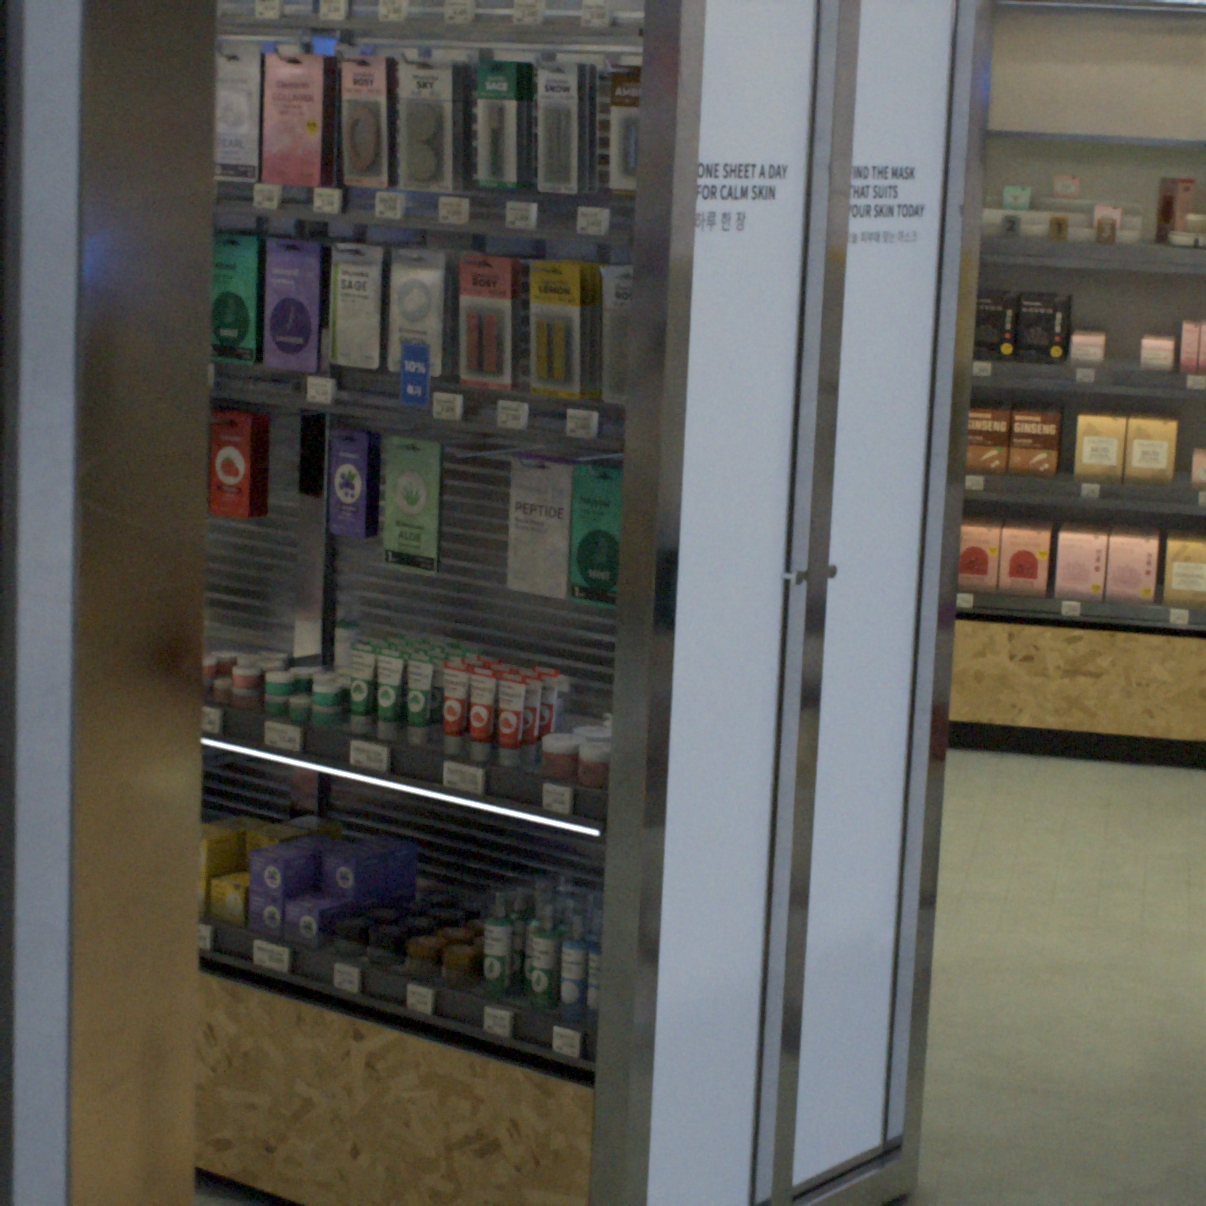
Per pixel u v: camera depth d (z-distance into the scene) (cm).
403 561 419.8
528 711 407.8
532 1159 407.4
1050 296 776.7
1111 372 765.2
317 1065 431.0
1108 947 609.0
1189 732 774.8
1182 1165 483.0
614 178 391.6
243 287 431.7
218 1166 446.5
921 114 427.2
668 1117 410.6
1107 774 770.4
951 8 429.7
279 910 436.4
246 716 434.0
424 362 404.0
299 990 475.5
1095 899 646.1
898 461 435.6
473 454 408.3
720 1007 417.4
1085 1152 487.2
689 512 393.9
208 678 442.2
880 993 453.8
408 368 405.9
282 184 424.0
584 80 392.7
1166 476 768.1
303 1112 433.9
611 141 390.9
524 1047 406.0
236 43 466.4
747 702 411.9
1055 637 777.7
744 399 400.6
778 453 409.3
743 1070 424.8
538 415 436.9
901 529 439.1
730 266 393.5
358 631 448.4
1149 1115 506.7
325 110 419.5
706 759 405.6
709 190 387.1
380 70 412.0
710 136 385.6
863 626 434.2
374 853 440.6
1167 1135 497.1
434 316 410.6
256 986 437.9
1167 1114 507.6
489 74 402.0
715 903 412.6
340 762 421.3
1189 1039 549.9
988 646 781.7
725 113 387.6
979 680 783.6
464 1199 416.1
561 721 433.0
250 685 436.0
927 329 437.0
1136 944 612.1
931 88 428.4
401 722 422.2
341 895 438.9
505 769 404.9
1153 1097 516.2
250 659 443.3
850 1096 450.8
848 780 437.0
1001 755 787.7
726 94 387.2
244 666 437.8
